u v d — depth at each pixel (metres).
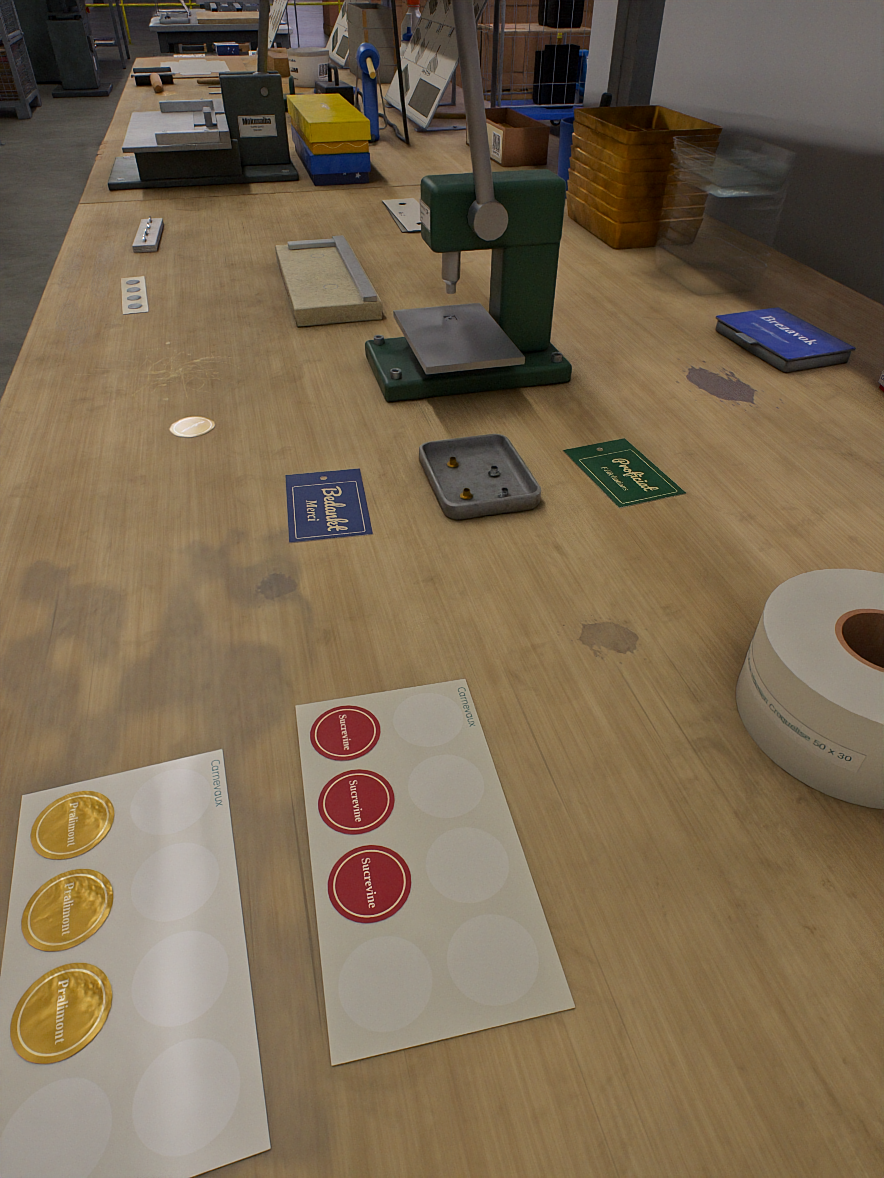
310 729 0.384
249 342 0.758
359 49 1.466
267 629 0.441
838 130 1.075
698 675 0.415
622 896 0.318
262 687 0.406
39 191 4.845
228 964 0.295
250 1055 0.271
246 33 3.814
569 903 0.315
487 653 0.427
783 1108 0.260
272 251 0.983
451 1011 0.282
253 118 1.264
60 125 6.598
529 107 6.004
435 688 0.405
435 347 0.626
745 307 0.839
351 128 1.208
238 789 0.357
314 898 0.316
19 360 0.722
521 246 0.632
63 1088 0.263
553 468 0.578
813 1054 0.273
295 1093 0.263
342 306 0.785
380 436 0.614
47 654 0.424
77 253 0.972
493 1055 0.272
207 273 0.916
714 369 0.715
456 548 0.501
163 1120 0.256
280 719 0.389
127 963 0.295
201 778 0.361
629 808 0.350
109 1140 0.251
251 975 0.293
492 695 0.403
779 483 0.564
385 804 0.350
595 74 1.790
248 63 2.528
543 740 0.380
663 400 0.666
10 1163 0.247
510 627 0.443
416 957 0.297
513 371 0.670
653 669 0.418
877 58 0.993
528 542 0.506
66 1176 0.244
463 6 0.504
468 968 0.294
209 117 1.253
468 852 0.332
